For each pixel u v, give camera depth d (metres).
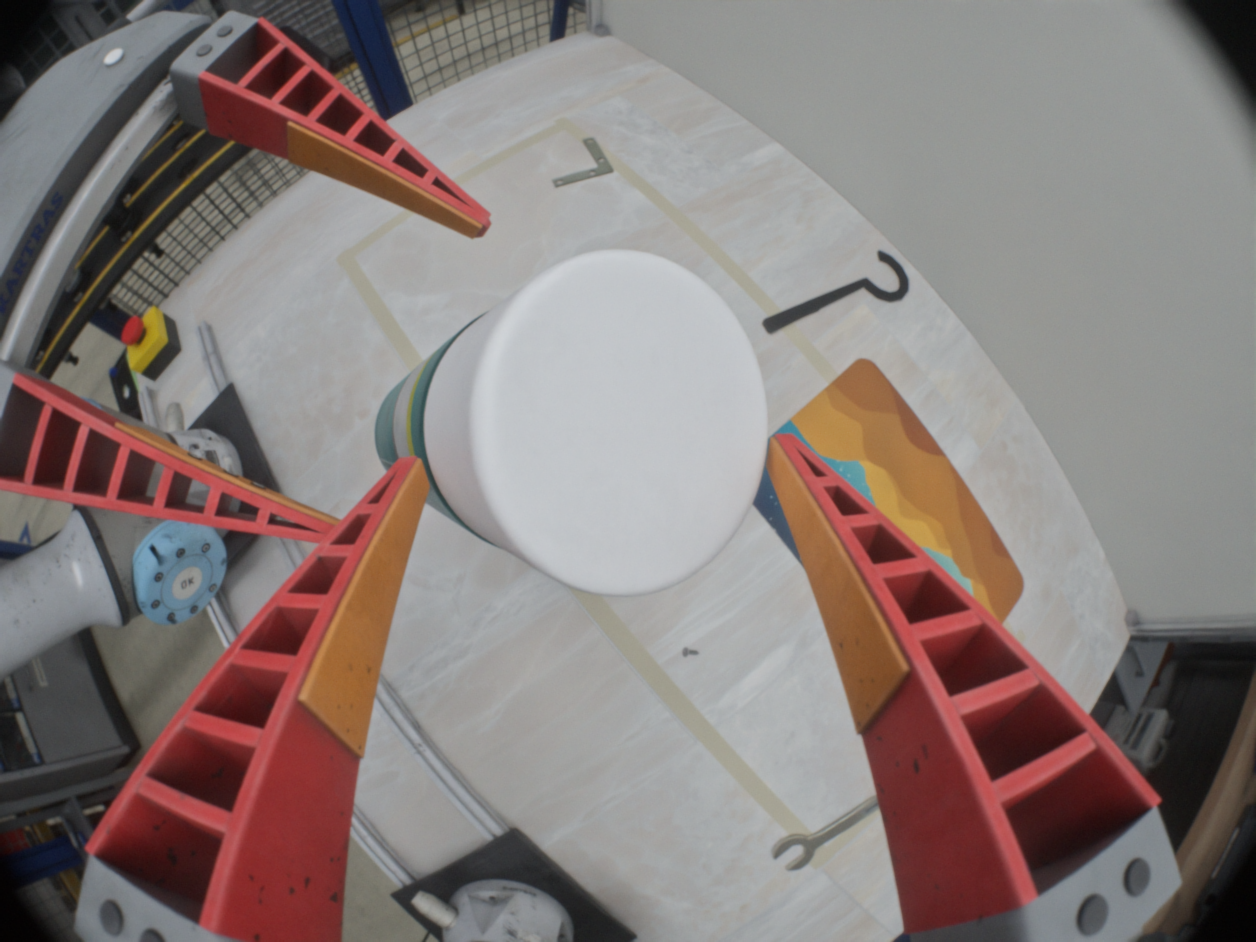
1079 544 0.454
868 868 0.375
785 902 0.369
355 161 0.090
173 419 0.381
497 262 0.504
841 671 0.066
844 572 0.066
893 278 0.517
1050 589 0.442
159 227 0.448
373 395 0.470
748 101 0.538
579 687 0.419
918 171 0.416
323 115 0.083
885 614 0.056
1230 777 0.233
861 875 0.374
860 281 0.505
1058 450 0.467
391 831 0.378
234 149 0.476
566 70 0.585
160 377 0.472
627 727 0.412
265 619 0.058
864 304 0.506
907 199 0.458
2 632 0.106
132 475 0.068
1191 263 0.184
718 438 0.090
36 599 0.138
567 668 0.422
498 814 0.389
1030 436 0.481
